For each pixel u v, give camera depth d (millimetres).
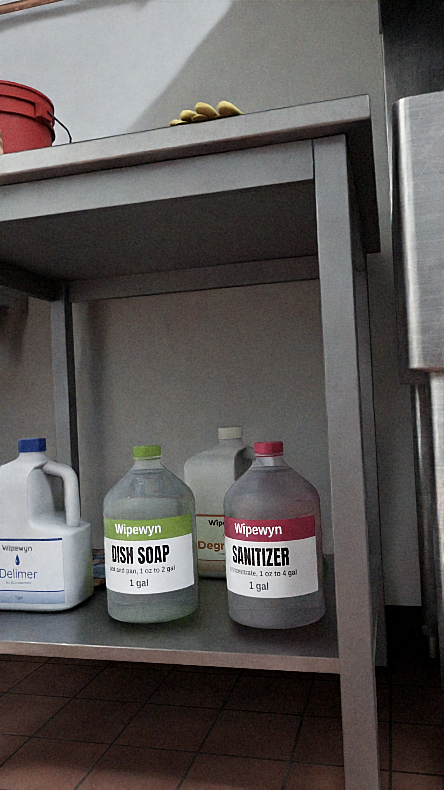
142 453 1022
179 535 986
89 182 852
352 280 765
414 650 1426
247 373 1530
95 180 850
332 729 1104
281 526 915
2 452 1698
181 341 1573
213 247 1288
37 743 1104
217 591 1123
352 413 763
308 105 748
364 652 758
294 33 1506
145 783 971
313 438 1489
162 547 970
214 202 1005
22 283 1390
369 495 1342
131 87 1610
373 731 755
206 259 1390
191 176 816
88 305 1637
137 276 1499
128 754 1055
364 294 1347
